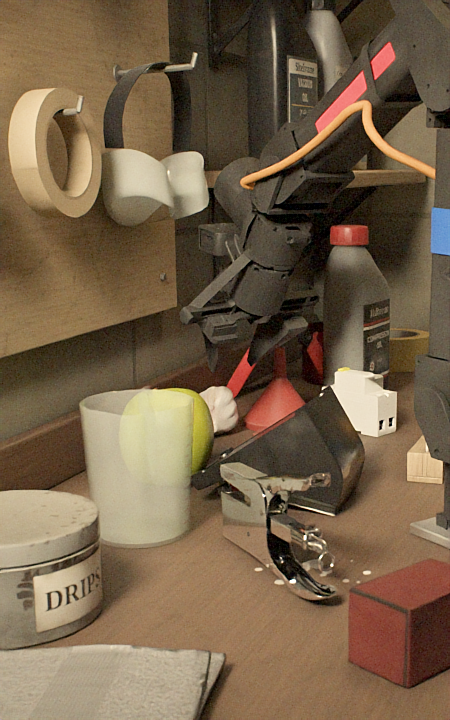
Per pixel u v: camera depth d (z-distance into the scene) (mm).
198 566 852
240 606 776
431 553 882
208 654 664
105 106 1110
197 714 601
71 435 1084
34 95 933
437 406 880
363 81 926
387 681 664
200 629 737
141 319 1260
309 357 1549
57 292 1043
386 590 672
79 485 1066
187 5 1329
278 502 848
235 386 1454
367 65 914
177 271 1346
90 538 736
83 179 999
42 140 922
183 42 1324
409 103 929
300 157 980
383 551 887
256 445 975
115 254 1149
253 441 975
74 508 767
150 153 1212
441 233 869
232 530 897
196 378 1371
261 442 973
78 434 1097
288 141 1013
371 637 670
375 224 1829
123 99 1050
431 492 1046
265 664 686
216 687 656
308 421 959
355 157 1004
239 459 982
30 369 1043
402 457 1171
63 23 1025
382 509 994
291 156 987
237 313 1136
